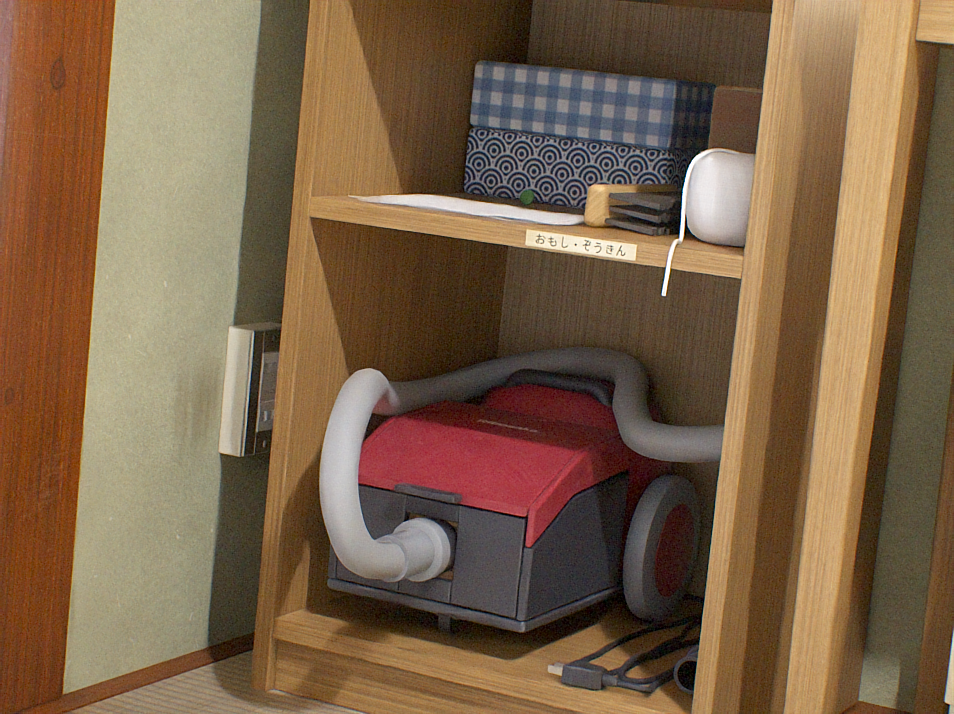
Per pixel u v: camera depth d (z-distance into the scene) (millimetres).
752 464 1838
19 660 1902
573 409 2136
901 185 1735
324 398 2056
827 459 1752
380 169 2083
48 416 1887
